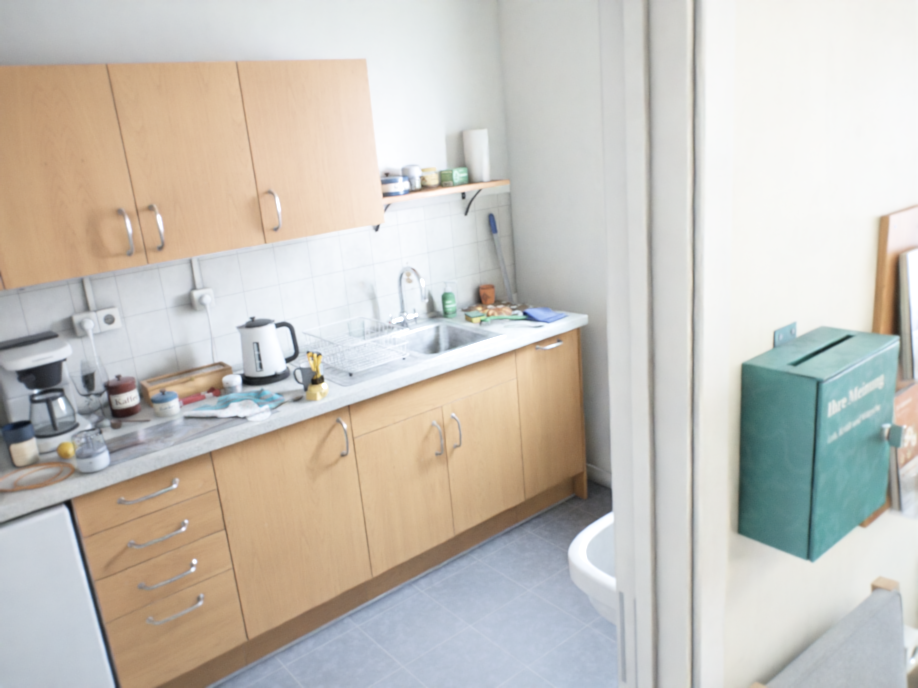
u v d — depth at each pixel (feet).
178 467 7.375
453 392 9.482
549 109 10.945
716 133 2.758
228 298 9.351
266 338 8.849
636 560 3.426
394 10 10.162
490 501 10.246
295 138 8.426
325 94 8.565
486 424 9.946
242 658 8.447
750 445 3.309
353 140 8.891
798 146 3.238
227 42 8.835
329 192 8.809
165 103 7.492
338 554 8.781
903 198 4.018
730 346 3.166
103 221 7.317
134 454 7.167
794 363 3.527
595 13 9.900
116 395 8.139
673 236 2.882
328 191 8.799
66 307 8.205
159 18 8.323
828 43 3.249
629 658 3.691
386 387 8.645
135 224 7.508
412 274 11.072
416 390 9.098
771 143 3.097
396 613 9.246
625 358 3.228
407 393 9.019
